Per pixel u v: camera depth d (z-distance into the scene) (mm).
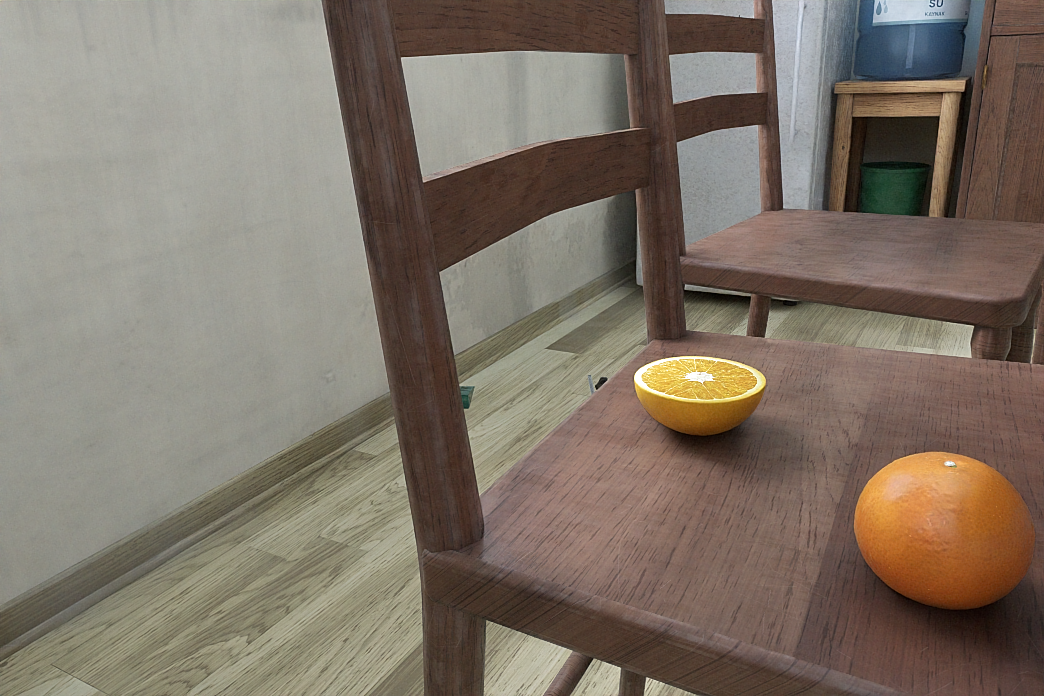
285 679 966
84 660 1010
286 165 1343
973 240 1009
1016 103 1945
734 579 371
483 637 431
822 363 626
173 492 1235
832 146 2332
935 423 518
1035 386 569
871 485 356
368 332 1584
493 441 1559
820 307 2310
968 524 320
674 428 500
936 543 322
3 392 997
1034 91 1916
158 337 1176
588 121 2295
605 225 2493
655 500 440
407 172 358
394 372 382
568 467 479
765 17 1179
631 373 620
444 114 1703
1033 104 1924
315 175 1404
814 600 354
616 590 366
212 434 1285
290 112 1335
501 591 383
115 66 1065
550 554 395
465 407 1711
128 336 1135
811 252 978
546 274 2198
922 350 1949
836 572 373
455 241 416
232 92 1231
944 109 2083
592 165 571
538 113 2043
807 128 2081
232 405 1312
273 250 1344
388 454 1523
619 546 399
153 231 1146
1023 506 331
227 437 1312
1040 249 952
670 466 476
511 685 944
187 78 1160
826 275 874
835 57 2194
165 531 1213
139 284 1139
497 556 395
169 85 1137
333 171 1440
